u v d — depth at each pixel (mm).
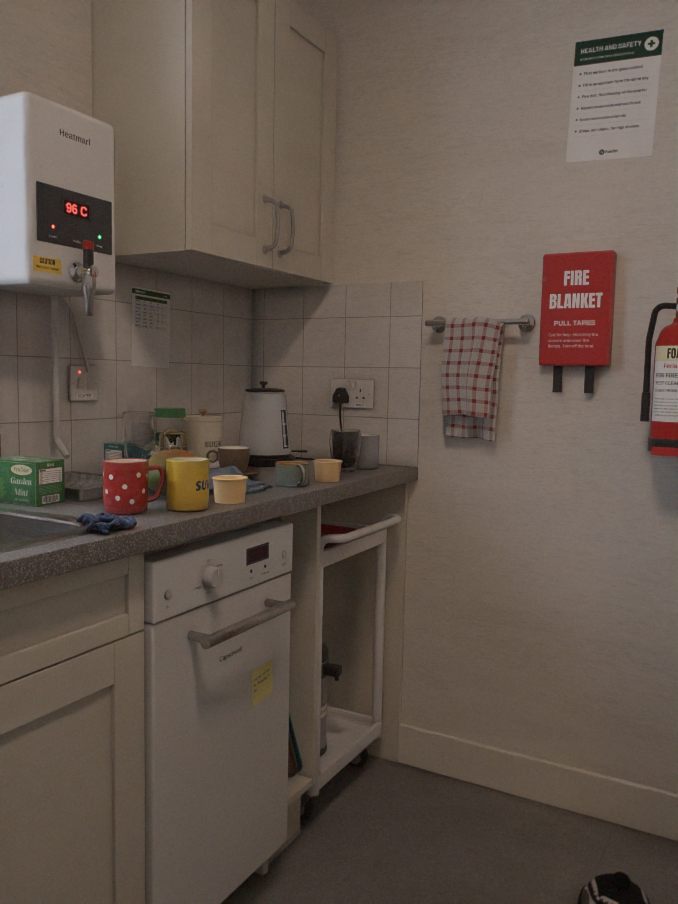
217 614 1470
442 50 2128
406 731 2316
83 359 1884
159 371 2123
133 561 1280
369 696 2367
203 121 1757
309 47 2142
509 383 2105
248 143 1924
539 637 2115
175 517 1371
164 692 1349
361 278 2299
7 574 1030
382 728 2353
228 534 1545
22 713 1102
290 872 1808
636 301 1933
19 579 1047
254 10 1911
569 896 1744
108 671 1246
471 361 2062
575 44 1958
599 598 2030
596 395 1996
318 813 2056
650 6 1869
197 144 1744
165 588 1329
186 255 1831
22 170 1495
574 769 2080
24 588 1092
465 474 2185
